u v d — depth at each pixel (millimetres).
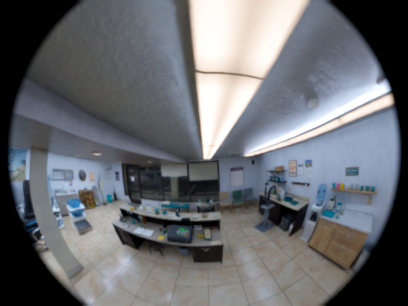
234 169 4804
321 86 166
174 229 1489
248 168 4810
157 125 774
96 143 457
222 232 2513
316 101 283
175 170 4872
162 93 411
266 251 1116
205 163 4921
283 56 152
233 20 62
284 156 2763
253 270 663
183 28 109
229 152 2802
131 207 1913
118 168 4803
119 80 235
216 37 123
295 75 216
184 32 125
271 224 2220
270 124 839
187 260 1252
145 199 4615
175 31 115
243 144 1792
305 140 1558
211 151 2009
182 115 662
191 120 753
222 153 2985
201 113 559
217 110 513
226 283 481
